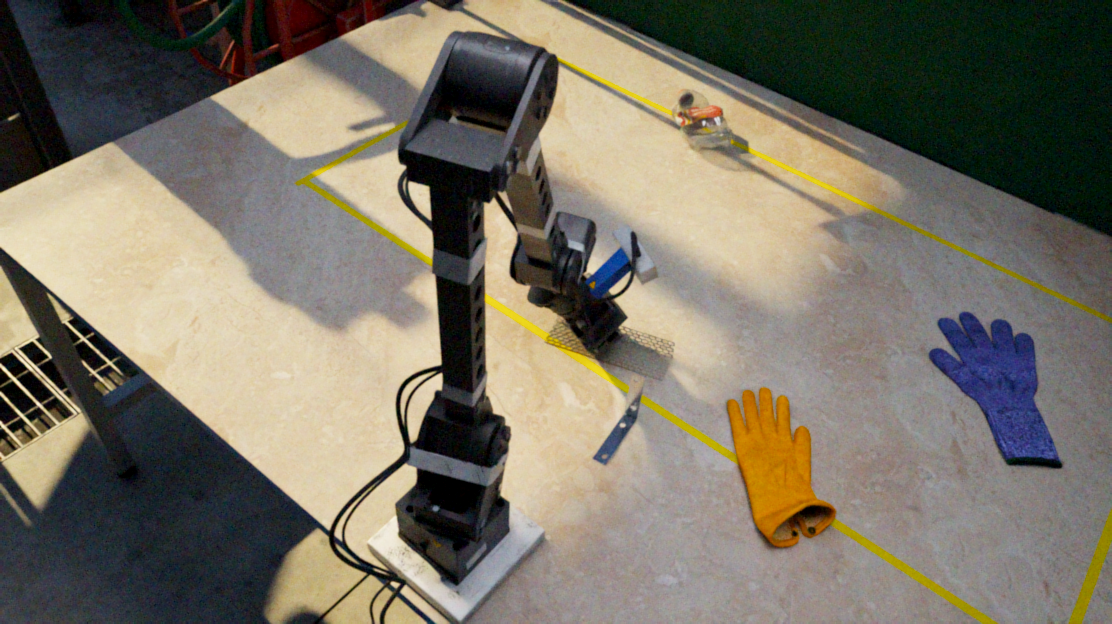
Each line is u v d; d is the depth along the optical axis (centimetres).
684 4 178.1
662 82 175.4
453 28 185.0
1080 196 149.8
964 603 101.0
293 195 143.8
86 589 170.3
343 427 112.5
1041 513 110.2
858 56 160.7
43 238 133.0
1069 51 138.5
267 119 158.0
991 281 140.0
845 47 161.5
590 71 176.5
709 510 107.4
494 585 97.2
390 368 119.7
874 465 113.7
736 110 170.0
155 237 134.8
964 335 129.6
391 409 114.9
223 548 178.0
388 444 111.1
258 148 152.0
